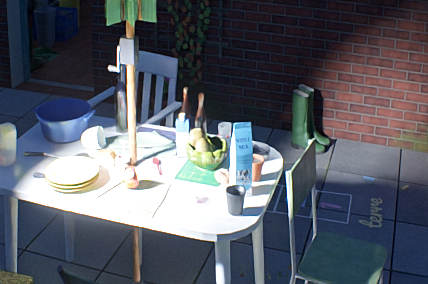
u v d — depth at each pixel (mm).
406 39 5058
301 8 5262
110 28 5847
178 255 3956
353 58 5236
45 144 3344
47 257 3896
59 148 3307
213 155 3051
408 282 3719
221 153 3065
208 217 2758
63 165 3047
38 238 4071
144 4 2931
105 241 4068
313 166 3121
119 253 3959
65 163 3057
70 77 6662
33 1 8945
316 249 3091
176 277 3763
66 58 7195
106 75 5987
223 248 2773
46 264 3833
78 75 6716
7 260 3172
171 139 3415
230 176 2943
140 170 3116
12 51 6310
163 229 2716
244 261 3914
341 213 4403
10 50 6274
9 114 5797
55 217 4305
